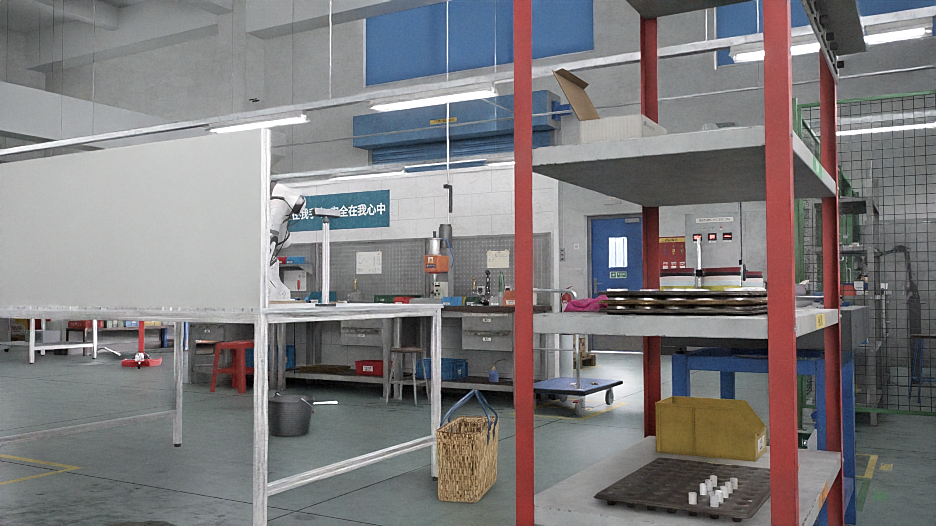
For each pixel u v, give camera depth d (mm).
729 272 2552
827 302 2062
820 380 2442
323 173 11628
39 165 3495
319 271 8094
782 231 1321
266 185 2891
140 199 3171
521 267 1552
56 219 3426
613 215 12319
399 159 14044
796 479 1314
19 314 3574
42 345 10628
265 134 2886
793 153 1417
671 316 1416
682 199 2110
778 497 1312
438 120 13153
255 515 2852
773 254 1327
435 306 3887
